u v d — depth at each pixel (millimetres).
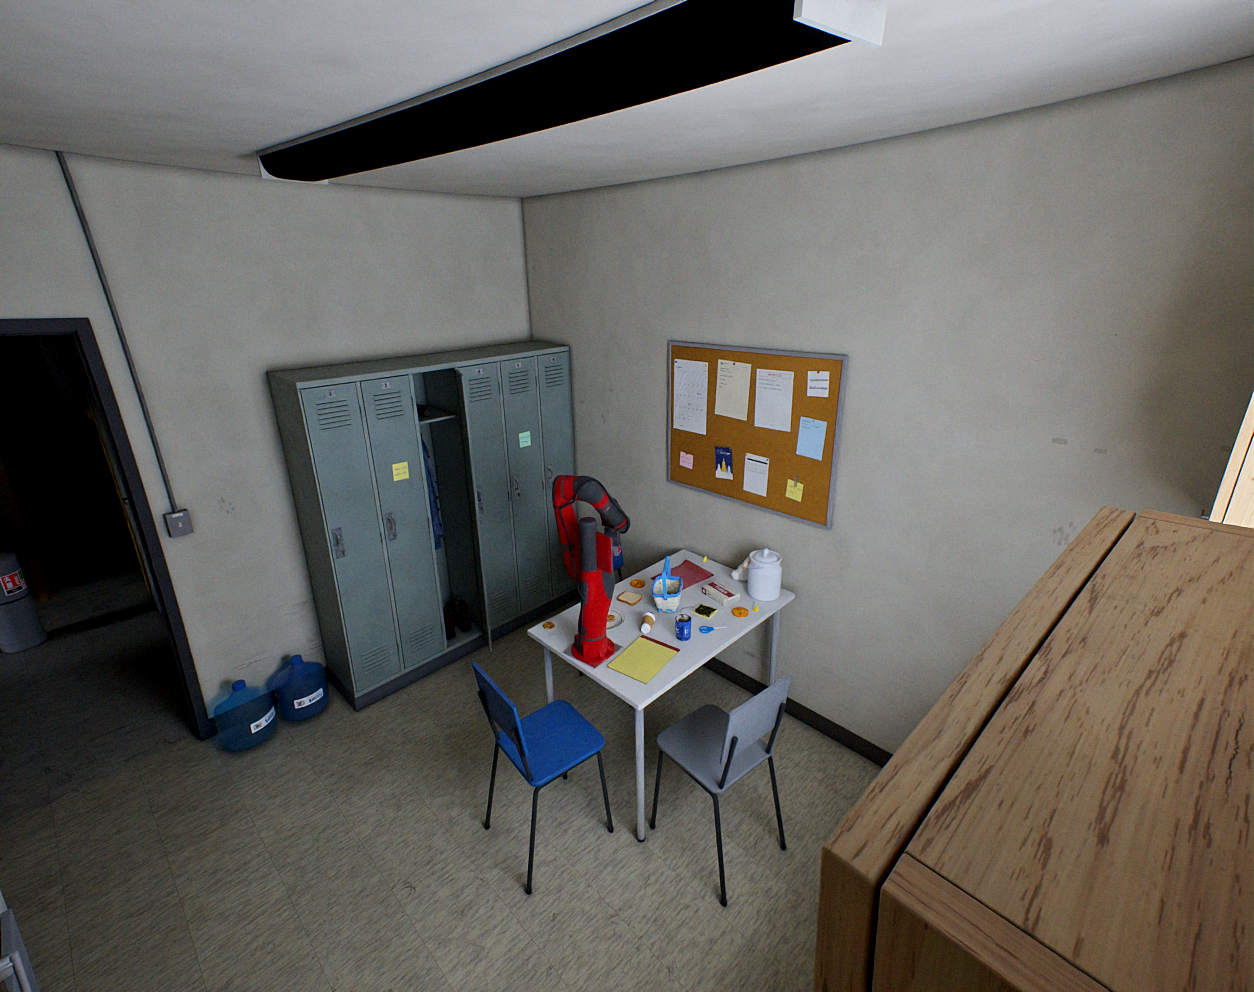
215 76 1528
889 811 225
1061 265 2285
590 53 1203
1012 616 340
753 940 2497
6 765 3578
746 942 2491
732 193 3128
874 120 2193
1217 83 1979
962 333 2539
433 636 4018
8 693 4148
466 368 3777
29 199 2771
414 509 3729
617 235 3746
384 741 3541
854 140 2570
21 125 2287
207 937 2620
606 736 3510
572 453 4534
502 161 2701
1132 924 191
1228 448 2116
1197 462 2169
